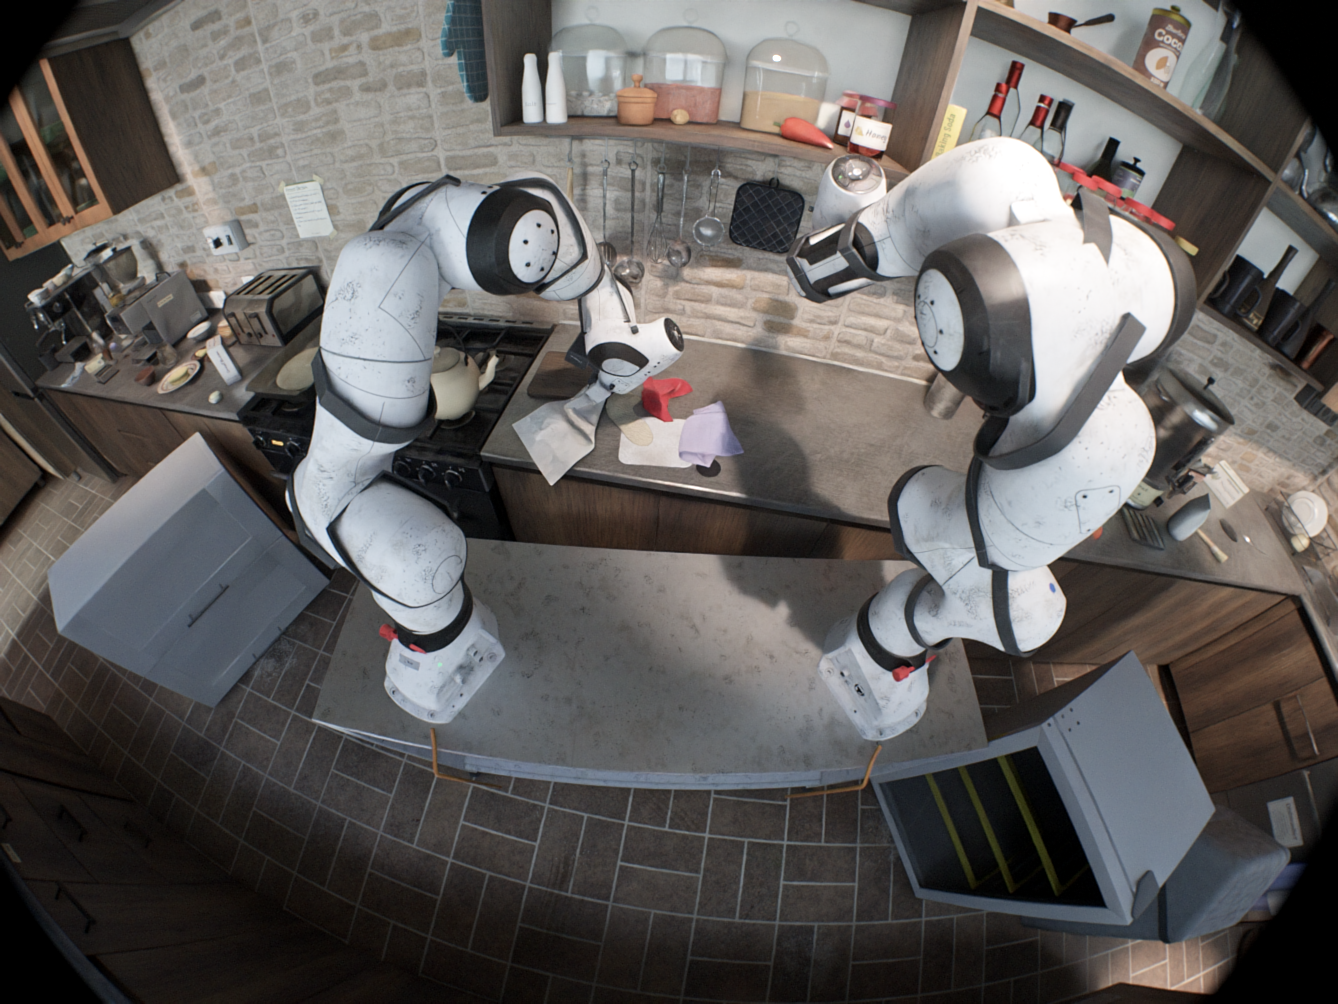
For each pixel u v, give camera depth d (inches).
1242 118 14.25
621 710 25.40
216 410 42.37
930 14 20.27
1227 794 35.01
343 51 29.84
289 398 43.02
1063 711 27.25
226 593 48.27
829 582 31.72
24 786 18.53
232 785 43.29
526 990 34.23
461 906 39.93
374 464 17.13
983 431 12.55
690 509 42.07
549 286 20.10
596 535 48.46
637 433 41.50
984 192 9.22
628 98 25.63
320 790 46.00
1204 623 43.47
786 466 40.63
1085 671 60.94
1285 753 27.60
